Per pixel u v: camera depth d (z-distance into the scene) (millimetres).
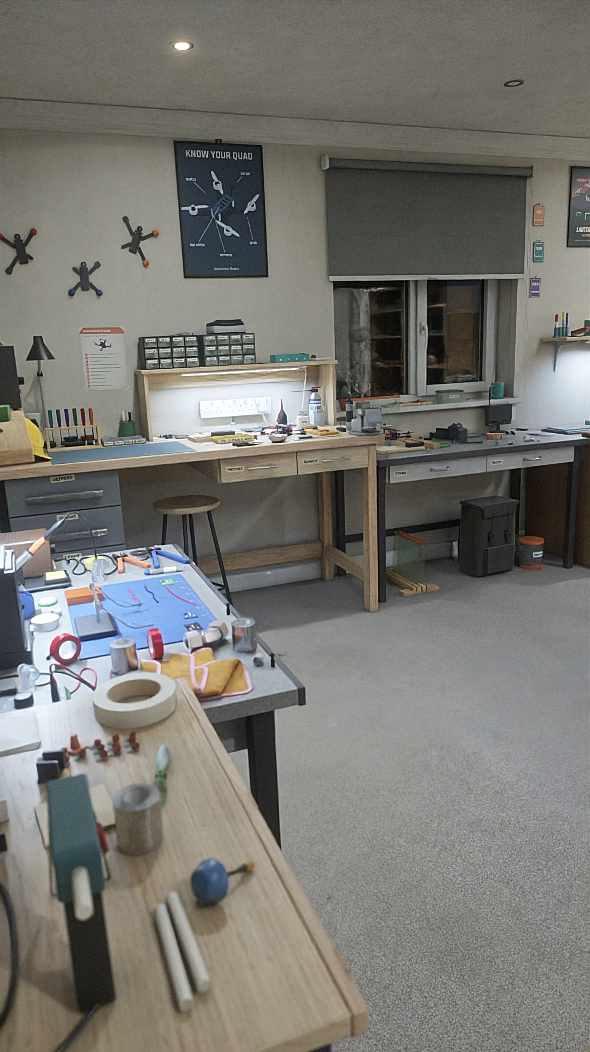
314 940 584
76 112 3203
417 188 3877
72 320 3421
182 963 567
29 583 1731
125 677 1014
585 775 2204
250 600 3865
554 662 2973
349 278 3838
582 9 2467
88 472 2950
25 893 649
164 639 1378
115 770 834
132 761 851
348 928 1668
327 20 2463
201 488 3831
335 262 3800
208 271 3590
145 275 3493
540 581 3958
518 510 4540
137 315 3521
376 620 3508
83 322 3440
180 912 605
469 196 3996
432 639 3256
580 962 1550
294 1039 504
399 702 2701
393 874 1831
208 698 1143
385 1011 1457
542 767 2255
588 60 2931
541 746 2370
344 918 1698
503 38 2677
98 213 3359
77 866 514
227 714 1130
